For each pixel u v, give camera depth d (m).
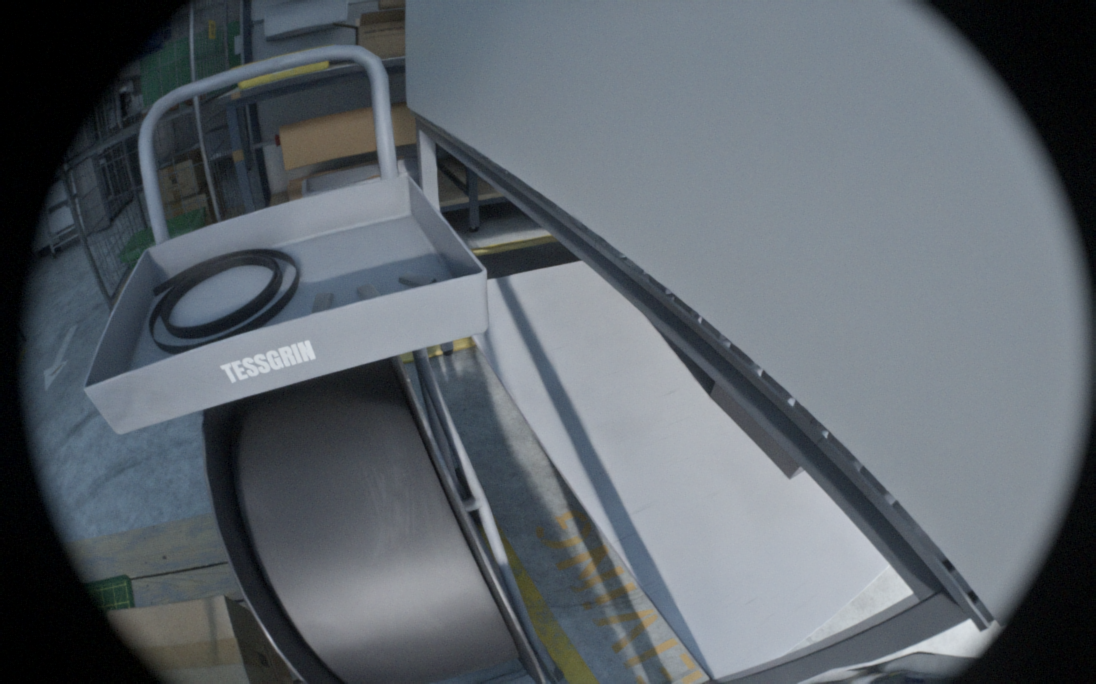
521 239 2.052
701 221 0.284
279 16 1.284
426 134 0.894
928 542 0.183
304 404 0.452
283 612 0.321
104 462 0.959
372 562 0.361
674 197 0.299
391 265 0.453
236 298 0.405
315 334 0.307
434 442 0.371
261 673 0.475
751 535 0.762
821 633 0.770
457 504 0.352
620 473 0.871
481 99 0.535
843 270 0.202
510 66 0.436
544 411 0.986
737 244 0.264
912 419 0.183
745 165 0.234
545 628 0.819
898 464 0.195
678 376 1.084
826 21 0.143
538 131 0.433
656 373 1.089
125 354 0.310
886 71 0.132
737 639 0.602
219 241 0.444
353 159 2.219
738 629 0.617
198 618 0.480
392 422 0.435
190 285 0.417
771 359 0.267
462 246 0.376
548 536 0.994
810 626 0.605
